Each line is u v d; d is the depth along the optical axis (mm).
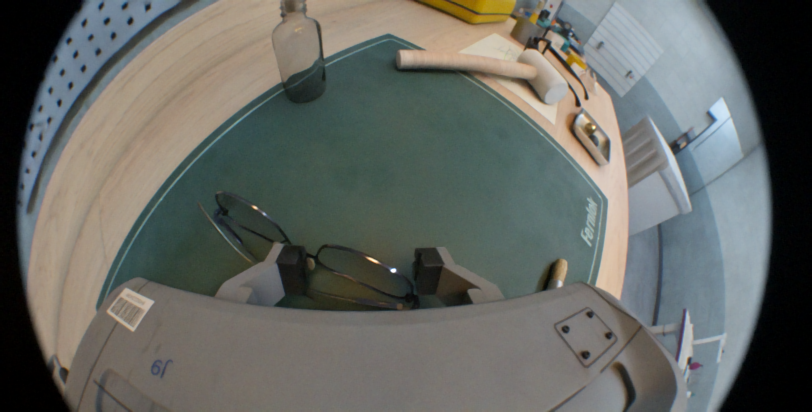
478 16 294
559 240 158
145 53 80
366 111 174
